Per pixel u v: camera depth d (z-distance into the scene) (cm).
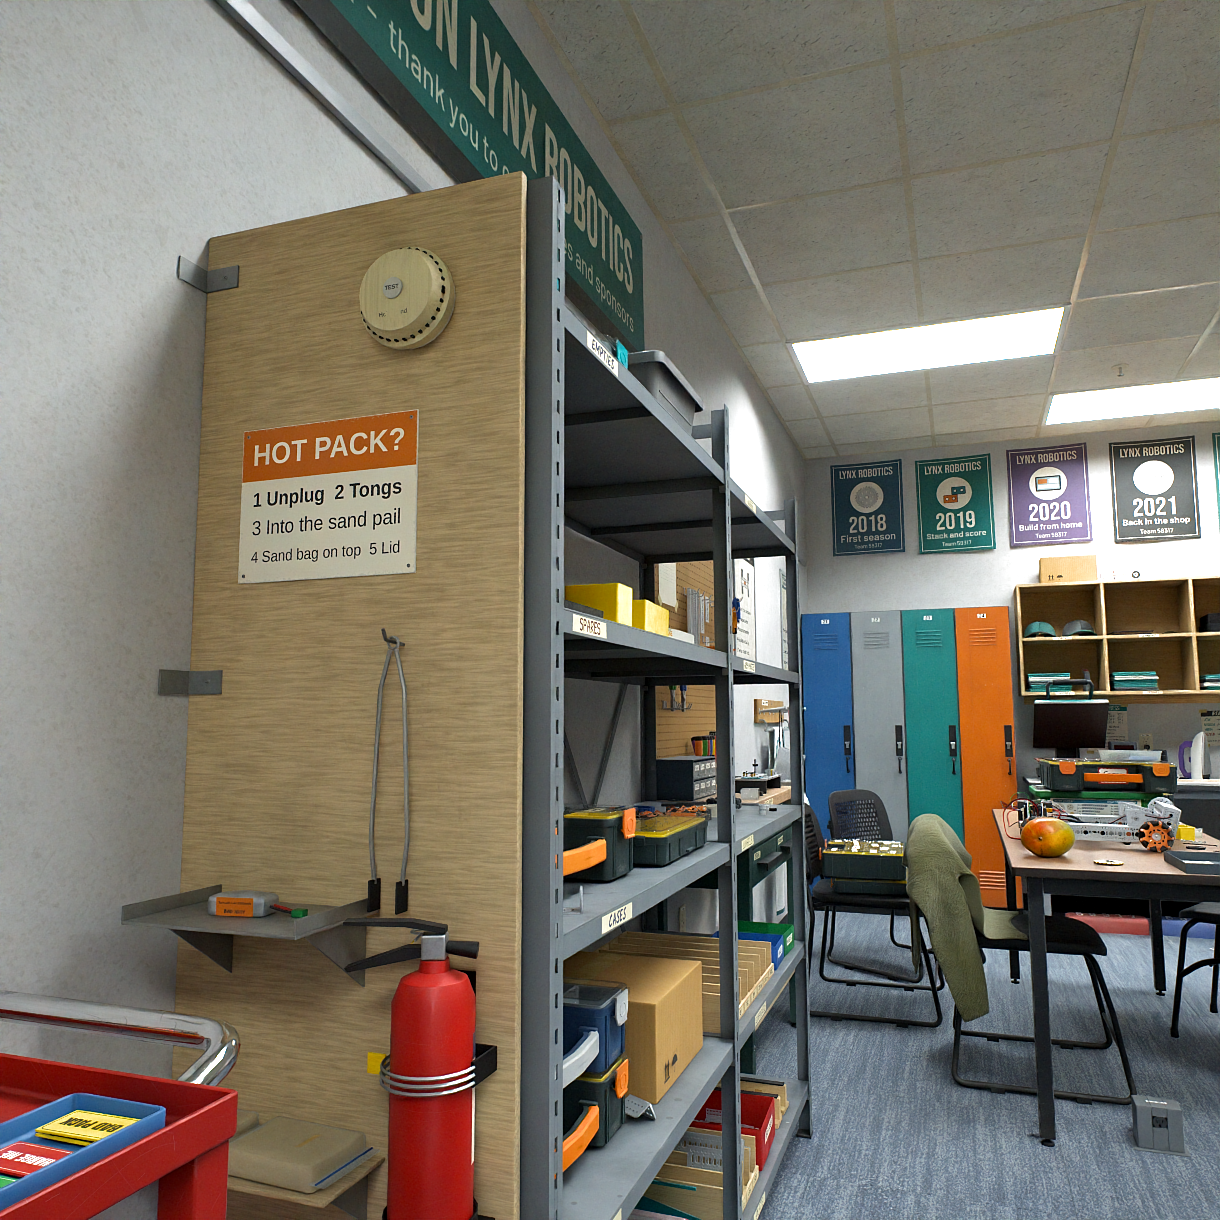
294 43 150.5
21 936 101.1
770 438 535.2
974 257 368.4
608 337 282.3
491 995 105.6
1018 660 577.3
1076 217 339.2
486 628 110.5
